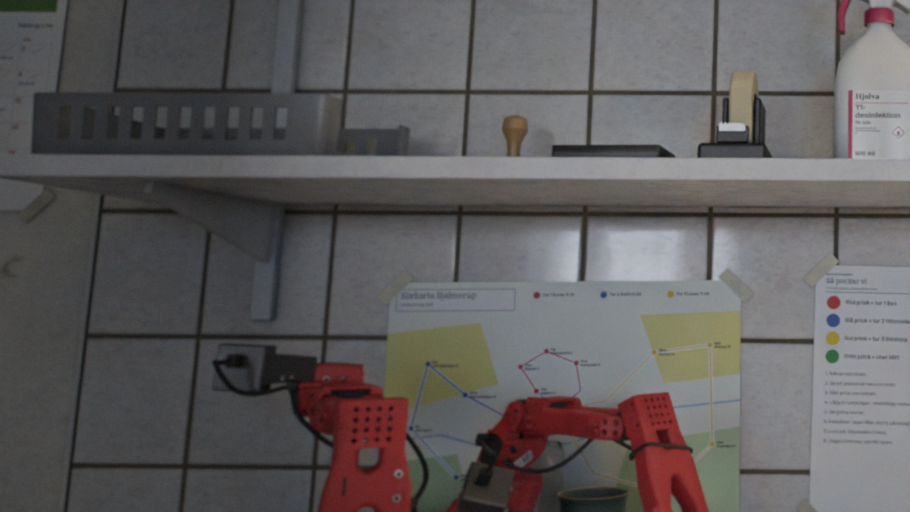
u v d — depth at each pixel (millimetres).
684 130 1286
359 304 1258
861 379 1236
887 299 1250
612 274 1260
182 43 1311
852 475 1219
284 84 1288
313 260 1267
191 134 1044
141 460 1233
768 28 1305
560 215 1273
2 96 1302
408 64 1303
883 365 1238
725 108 1144
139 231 1275
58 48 1311
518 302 1255
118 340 1255
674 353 1243
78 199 1284
